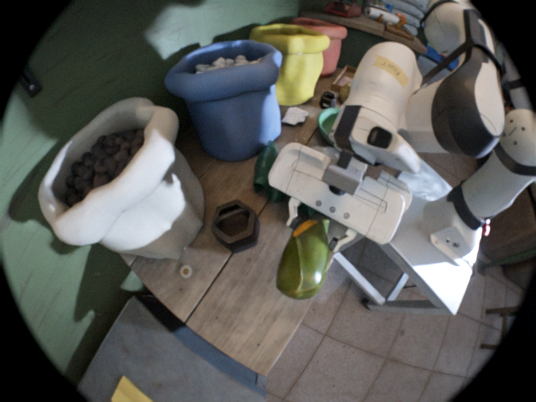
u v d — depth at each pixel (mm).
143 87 304
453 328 585
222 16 352
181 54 336
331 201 235
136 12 187
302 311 260
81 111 208
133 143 194
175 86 243
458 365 442
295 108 500
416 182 462
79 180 169
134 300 387
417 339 606
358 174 167
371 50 182
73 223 113
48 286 209
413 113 177
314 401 504
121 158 184
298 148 240
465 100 97
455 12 100
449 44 149
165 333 350
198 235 329
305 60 400
